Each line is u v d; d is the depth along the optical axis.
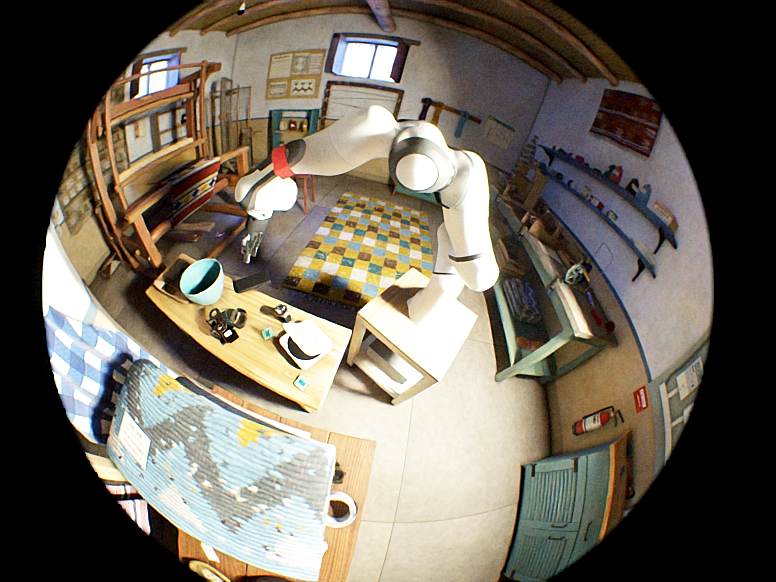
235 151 1.134
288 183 0.469
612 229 0.827
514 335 1.320
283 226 1.884
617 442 0.286
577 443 0.685
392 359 0.984
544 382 1.233
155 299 0.533
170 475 0.083
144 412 0.118
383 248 1.942
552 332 1.405
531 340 1.282
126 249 0.751
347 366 1.157
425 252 2.053
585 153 0.995
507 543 0.385
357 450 0.478
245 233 1.712
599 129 0.683
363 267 1.715
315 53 1.514
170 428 0.127
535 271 1.828
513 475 0.779
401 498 0.692
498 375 1.243
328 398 1.008
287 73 1.746
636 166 0.430
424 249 2.084
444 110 2.083
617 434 0.400
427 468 0.826
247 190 0.377
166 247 1.355
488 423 1.041
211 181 1.096
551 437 0.952
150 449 0.089
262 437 0.179
